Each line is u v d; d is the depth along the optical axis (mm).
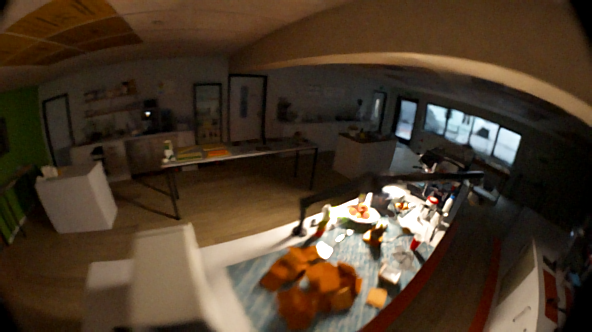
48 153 1884
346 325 588
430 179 638
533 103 977
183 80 3466
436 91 4497
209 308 416
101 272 556
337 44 1130
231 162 4307
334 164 4353
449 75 2089
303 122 4900
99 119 2653
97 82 2347
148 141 3008
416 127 6540
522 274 556
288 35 1628
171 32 1548
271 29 1773
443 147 1679
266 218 2597
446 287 1325
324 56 1290
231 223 2411
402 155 5933
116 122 2929
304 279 849
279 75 4581
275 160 4633
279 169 4169
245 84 4343
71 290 652
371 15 835
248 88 4418
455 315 936
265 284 790
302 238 1147
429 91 5083
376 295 721
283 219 2609
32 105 1140
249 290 757
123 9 689
